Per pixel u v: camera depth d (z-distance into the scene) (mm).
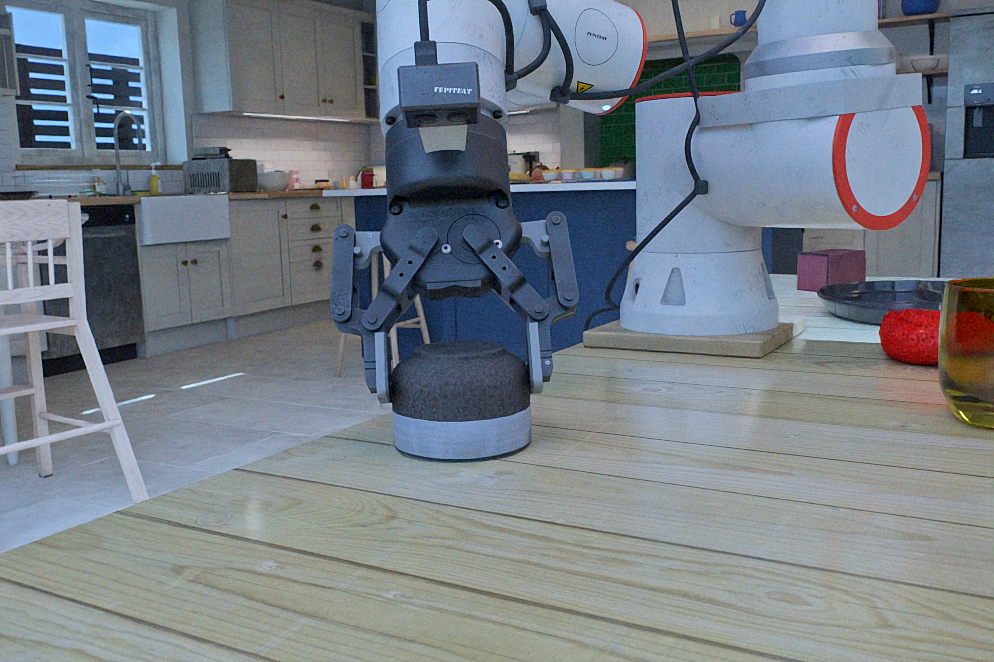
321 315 6804
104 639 334
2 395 2973
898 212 749
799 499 458
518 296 550
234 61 6207
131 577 388
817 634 323
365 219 5074
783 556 390
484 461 536
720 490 474
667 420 615
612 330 893
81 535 437
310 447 576
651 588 363
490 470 519
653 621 336
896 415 610
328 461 545
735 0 5862
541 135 7231
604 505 457
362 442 583
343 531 433
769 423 600
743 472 502
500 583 372
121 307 5223
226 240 5888
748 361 803
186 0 6259
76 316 2793
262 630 338
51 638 336
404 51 572
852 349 844
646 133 870
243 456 3358
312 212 6568
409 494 482
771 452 537
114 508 2841
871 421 597
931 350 745
